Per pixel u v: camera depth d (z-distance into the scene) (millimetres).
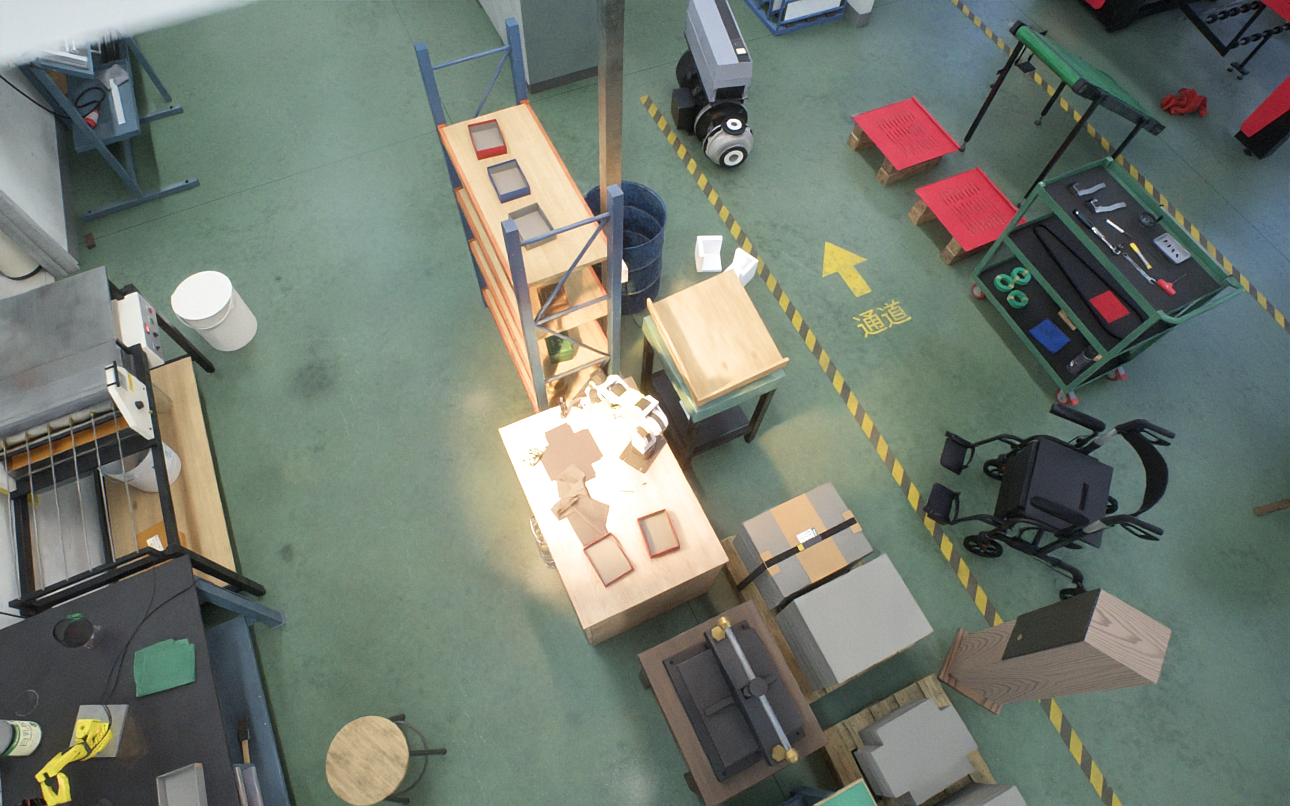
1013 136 4648
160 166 4303
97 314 2765
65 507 2957
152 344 2930
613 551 2660
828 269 4074
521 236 2476
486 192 2616
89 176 4254
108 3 95
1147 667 2109
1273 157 4668
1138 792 2877
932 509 3233
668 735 2942
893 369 3784
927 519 3405
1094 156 4593
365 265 3992
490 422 3571
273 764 2676
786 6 4880
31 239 3640
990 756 2932
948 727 2655
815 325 3896
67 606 2307
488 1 4741
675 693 2403
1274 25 5373
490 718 2950
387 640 3079
